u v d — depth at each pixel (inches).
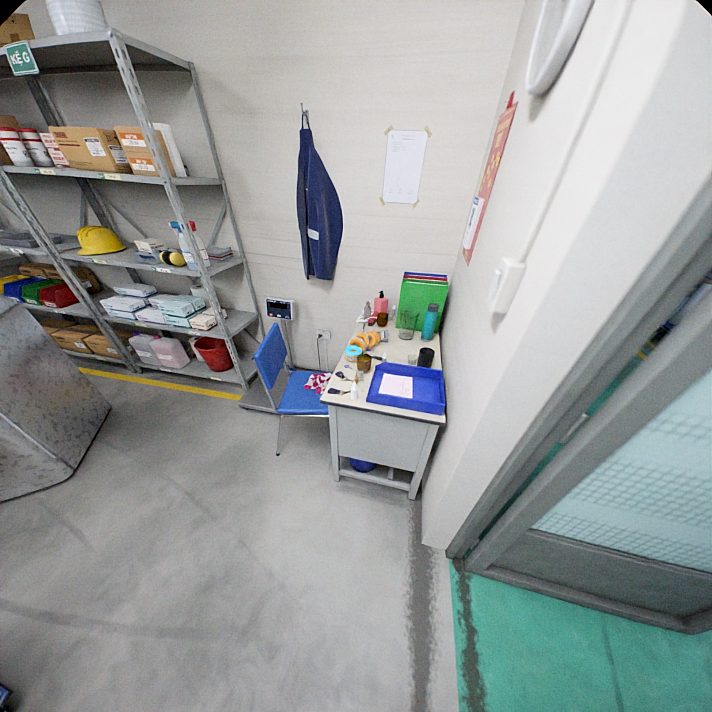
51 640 41.97
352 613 44.99
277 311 78.93
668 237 16.41
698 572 33.60
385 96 51.34
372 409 43.25
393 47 47.67
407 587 47.88
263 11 48.62
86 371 94.43
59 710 36.34
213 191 68.53
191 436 72.96
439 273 67.93
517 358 23.48
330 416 47.76
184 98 58.65
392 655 41.51
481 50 45.79
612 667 41.54
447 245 63.70
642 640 44.06
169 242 80.27
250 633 42.97
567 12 20.90
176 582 47.88
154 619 44.16
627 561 34.93
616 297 19.06
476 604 46.56
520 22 42.62
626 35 15.87
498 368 26.04
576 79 21.23
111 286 96.30
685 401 20.68
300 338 91.53
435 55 47.16
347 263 71.57
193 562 50.18
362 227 65.37
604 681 40.36
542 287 20.33
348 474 59.81
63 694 37.61
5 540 52.65
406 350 58.68
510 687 39.57
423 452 48.14
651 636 44.47
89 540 52.96
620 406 21.55
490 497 35.66
